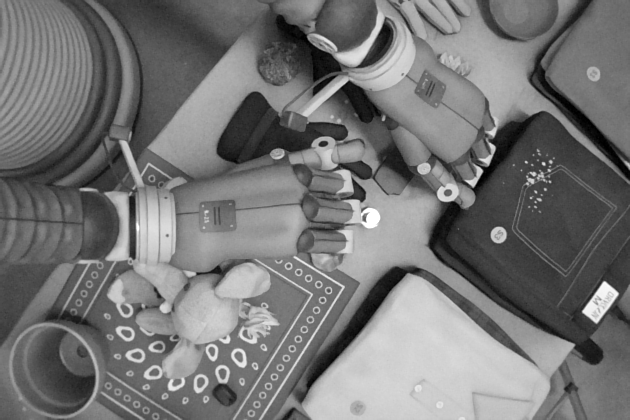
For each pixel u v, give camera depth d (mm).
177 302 739
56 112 1304
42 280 1600
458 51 978
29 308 894
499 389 829
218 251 646
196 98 939
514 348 872
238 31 1696
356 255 942
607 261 856
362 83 680
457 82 742
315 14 597
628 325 1725
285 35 957
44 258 539
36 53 1174
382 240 946
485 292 915
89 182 1587
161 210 627
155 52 1673
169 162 929
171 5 1686
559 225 858
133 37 1671
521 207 854
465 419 820
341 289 936
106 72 1473
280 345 922
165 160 928
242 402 911
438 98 726
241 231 646
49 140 1351
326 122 930
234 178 663
